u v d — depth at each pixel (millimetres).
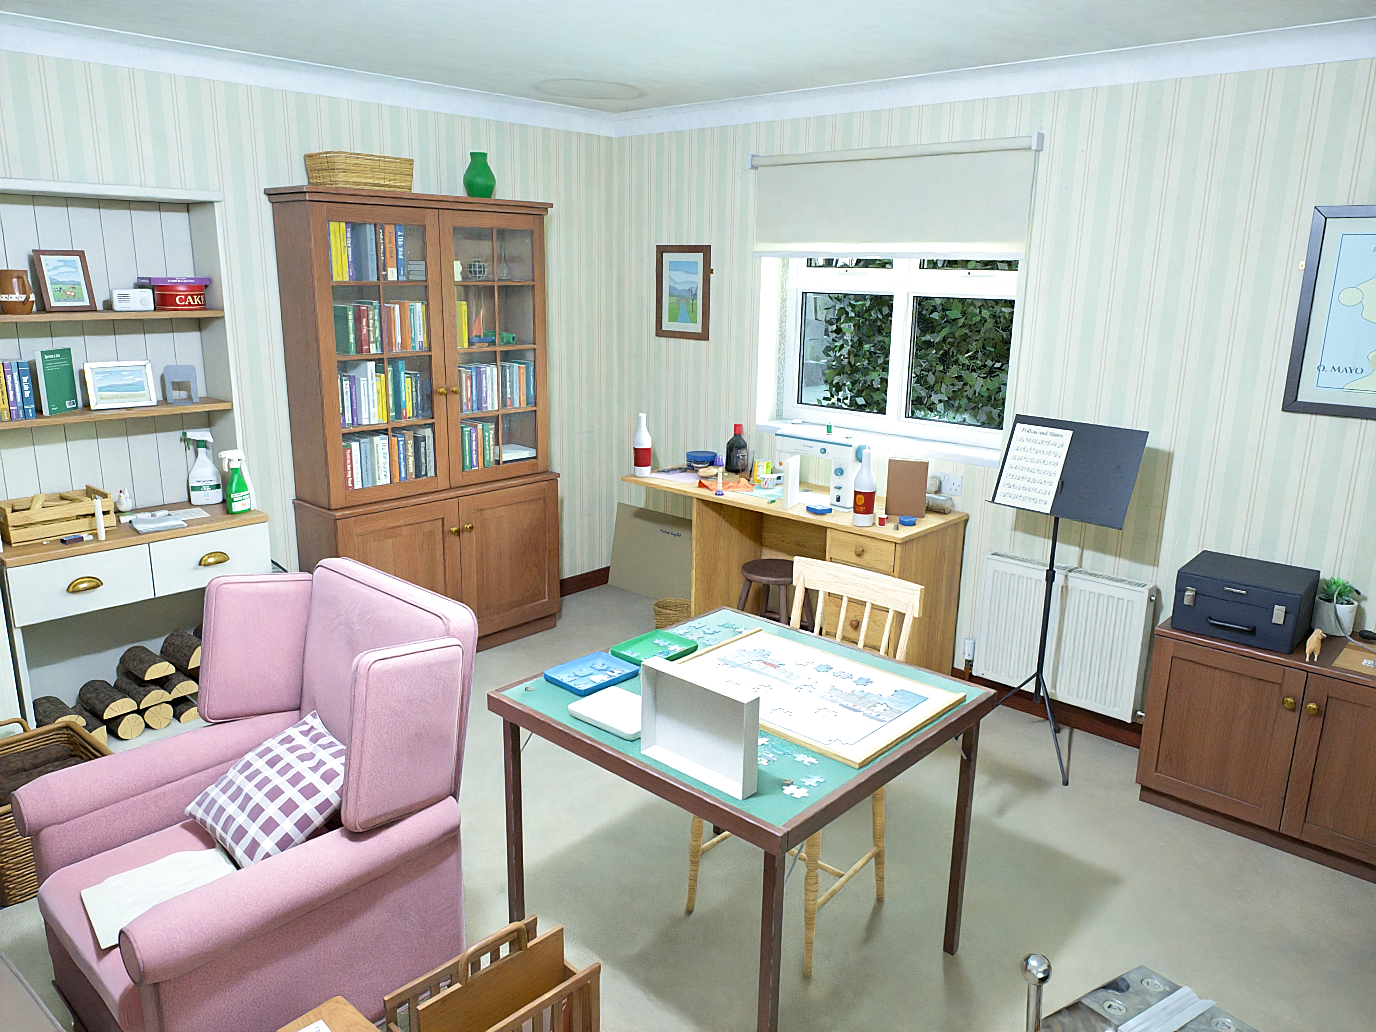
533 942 1985
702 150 4539
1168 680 3091
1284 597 2862
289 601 2399
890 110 3874
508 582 4429
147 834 2217
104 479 3429
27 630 3329
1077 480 3346
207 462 3580
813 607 4546
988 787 3334
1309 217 3002
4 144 3080
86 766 2149
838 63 3500
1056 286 3552
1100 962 2499
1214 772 3048
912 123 3821
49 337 3233
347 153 3597
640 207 4859
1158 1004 1600
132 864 2083
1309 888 2814
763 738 2101
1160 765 3157
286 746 2227
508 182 4480
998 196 3624
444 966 1964
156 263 3430
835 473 3914
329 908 1884
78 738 2993
